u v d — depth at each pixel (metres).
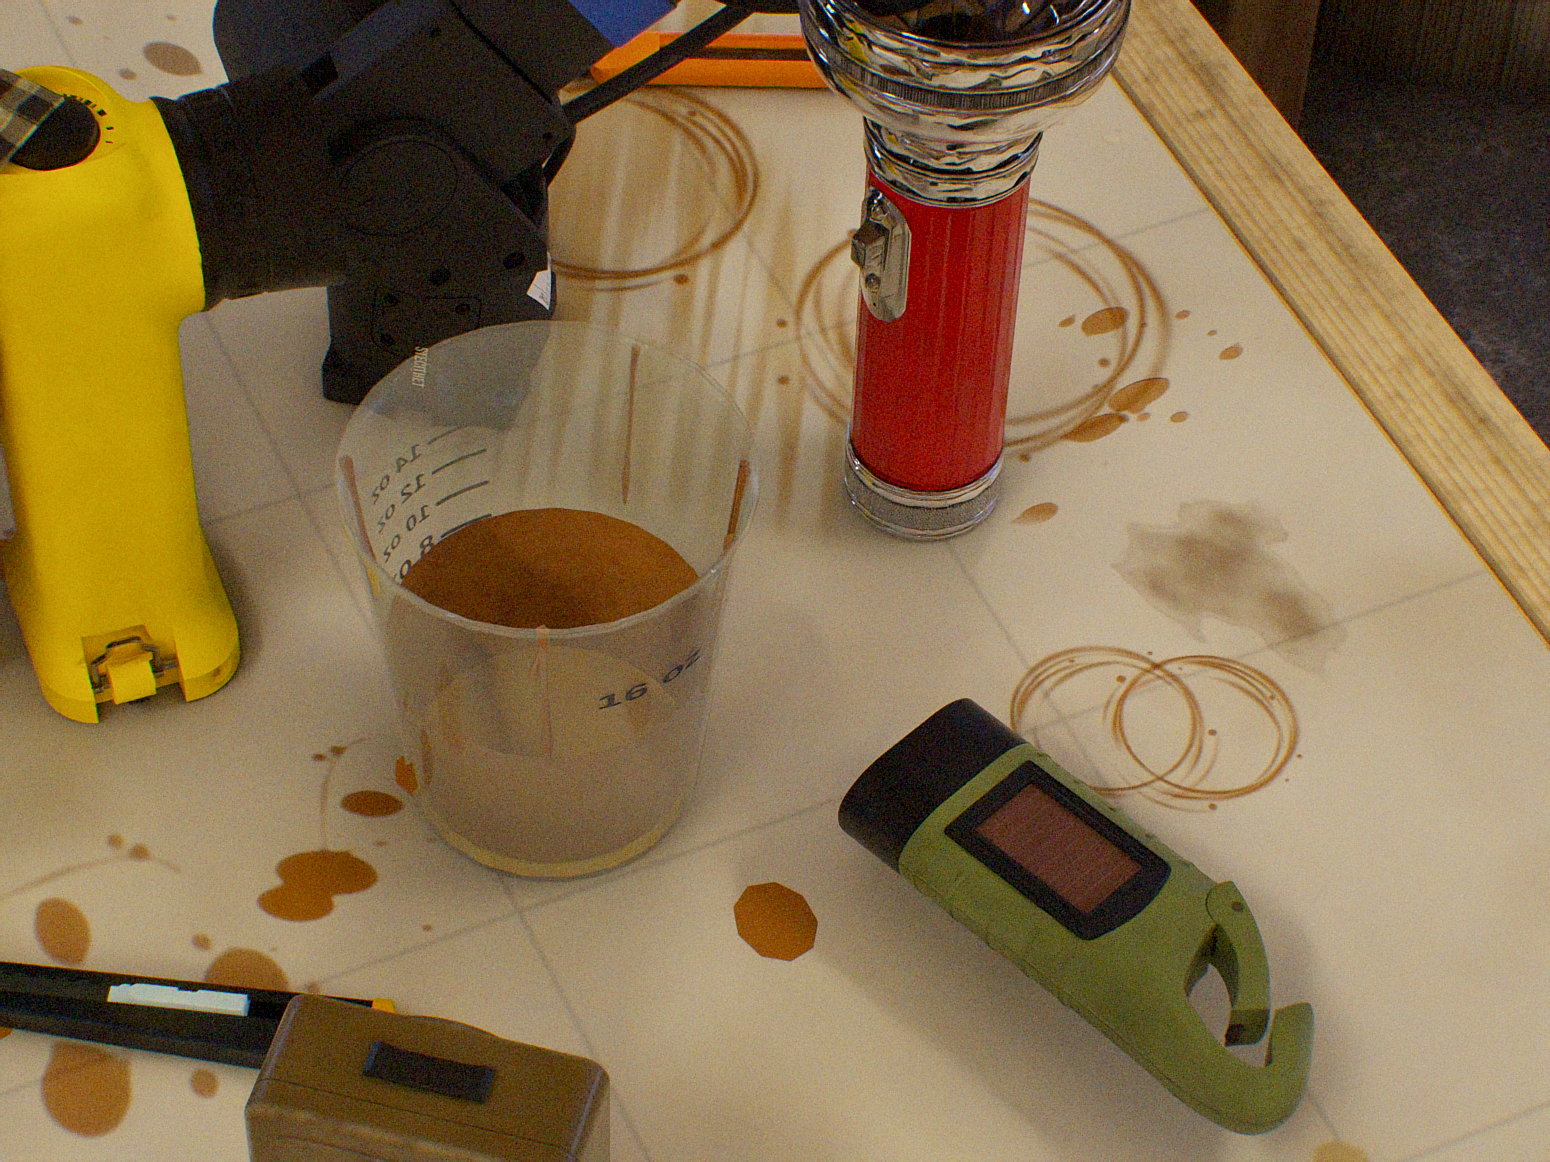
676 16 1.223
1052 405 1.121
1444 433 1.119
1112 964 0.958
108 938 0.993
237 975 0.987
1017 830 0.983
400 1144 0.819
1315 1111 0.970
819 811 1.025
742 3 1.028
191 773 1.027
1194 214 1.173
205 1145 0.954
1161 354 1.135
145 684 1.026
